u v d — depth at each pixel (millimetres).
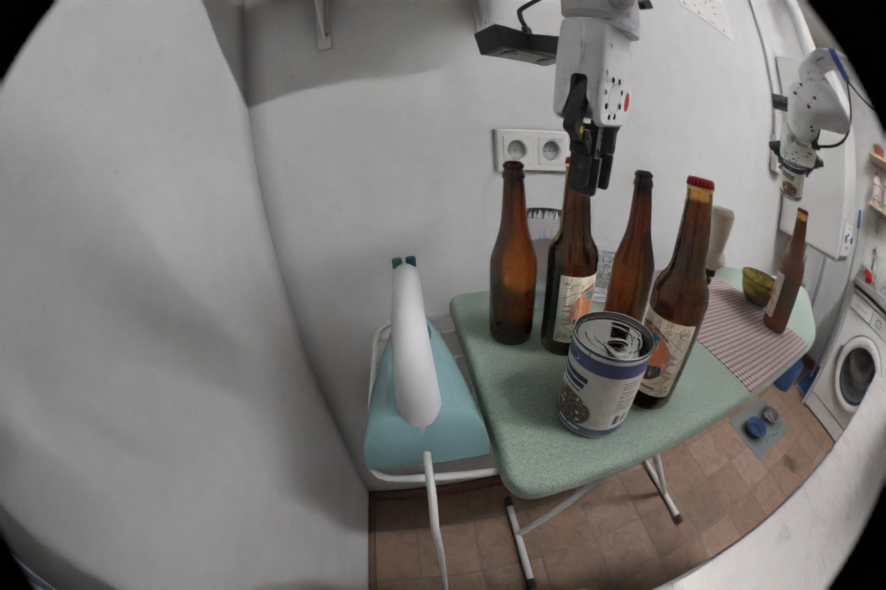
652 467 943
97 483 101
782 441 704
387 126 466
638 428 246
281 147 457
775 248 677
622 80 181
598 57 158
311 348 666
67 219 103
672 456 952
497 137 484
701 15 286
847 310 460
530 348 385
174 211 255
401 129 471
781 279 278
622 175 537
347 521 684
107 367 149
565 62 180
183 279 276
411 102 449
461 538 861
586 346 222
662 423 243
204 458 257
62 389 94
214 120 314
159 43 147
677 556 569
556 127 486
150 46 135
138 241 199
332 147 472
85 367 123
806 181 400
